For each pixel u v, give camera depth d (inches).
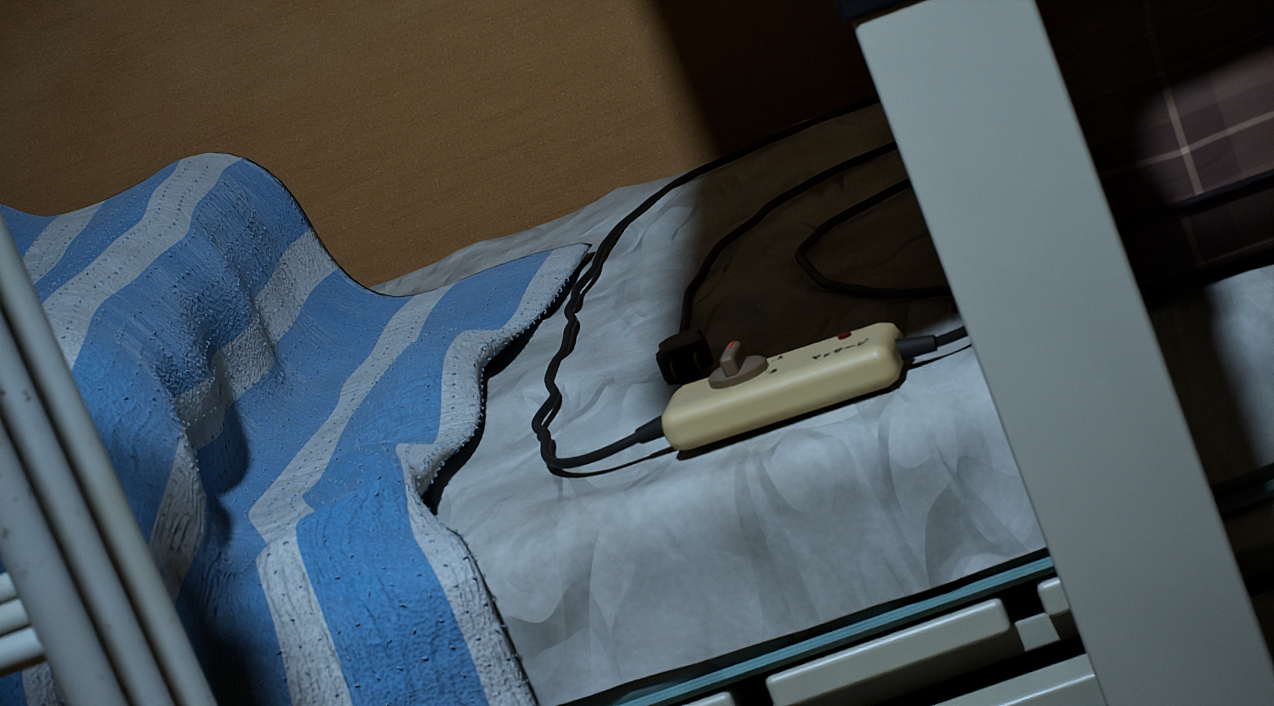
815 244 73.76
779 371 60.08
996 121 51.37
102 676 43.33
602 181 93.45
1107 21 66.92
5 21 92.94
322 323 80.25
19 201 94.19
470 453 67.53
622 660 59.44
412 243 94.08
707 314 71.03
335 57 92.86
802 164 83.83
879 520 58.59
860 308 66.43
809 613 59.03
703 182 85.80
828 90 92.59
